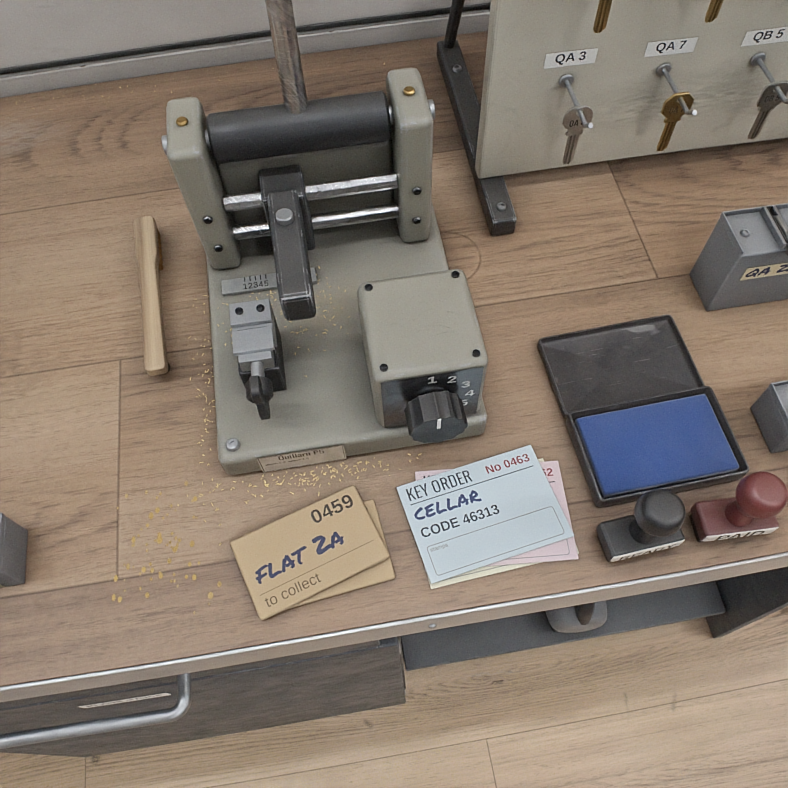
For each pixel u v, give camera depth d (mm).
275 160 528
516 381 562
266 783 1226
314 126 491
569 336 574
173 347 585
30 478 533
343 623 477
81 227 649
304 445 508
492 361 571
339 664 700
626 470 509
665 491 441
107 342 589
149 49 735
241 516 515
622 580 486
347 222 565
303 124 490
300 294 463
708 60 560
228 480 528
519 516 506
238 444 506
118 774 1237
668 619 1241
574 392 552
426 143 499
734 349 570
